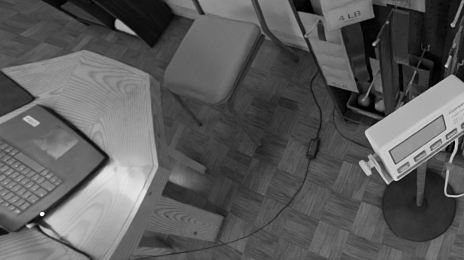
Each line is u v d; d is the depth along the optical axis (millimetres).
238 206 1543
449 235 1565
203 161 1613
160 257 1395
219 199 1546
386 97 1130
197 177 1577
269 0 1552
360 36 925
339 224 1553
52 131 848
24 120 858
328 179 1631
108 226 768
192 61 1325
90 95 920
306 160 1659
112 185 812
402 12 781
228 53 1347
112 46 1859
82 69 956
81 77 944
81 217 772
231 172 1605
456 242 1554
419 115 656
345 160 1672
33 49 1817
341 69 1185
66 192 782
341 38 1007
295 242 1504
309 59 1876
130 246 790
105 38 1881
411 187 1616
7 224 747
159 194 872
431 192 1611
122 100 920
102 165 832
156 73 1795
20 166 803
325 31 983
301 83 1817
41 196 774
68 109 896
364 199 1606
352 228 1550
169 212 1095
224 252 1447
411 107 672
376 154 704
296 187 1605
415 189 1612
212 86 1283
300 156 1665
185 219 1203
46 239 748
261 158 1646
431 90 692
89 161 819
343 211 1578
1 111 879
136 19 1679
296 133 1709
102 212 781
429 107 664
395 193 1604
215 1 1697
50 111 890
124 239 766
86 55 980
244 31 1393
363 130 1736
